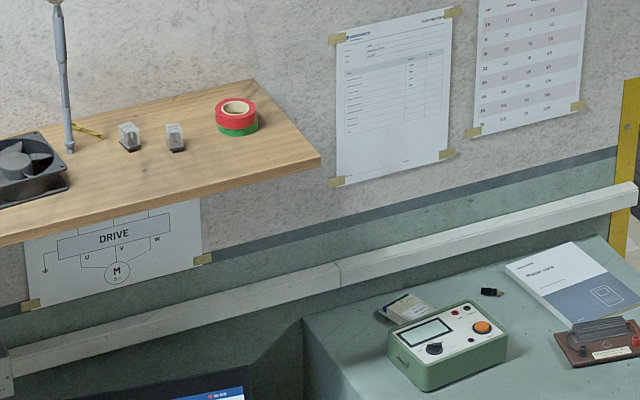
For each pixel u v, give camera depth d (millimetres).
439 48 3078
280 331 3257
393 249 3249
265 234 3130
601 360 3132
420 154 3179
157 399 3046
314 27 2955
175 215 3024
